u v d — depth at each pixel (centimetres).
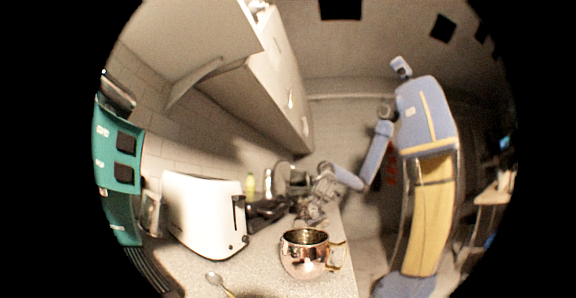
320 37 160.7
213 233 17.4
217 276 10.7
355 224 174.0
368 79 235.7
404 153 61.4
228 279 11.3
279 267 19.1
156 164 25.6
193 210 17.4
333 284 13.3
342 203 187.9
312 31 150.4
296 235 23.4
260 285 12.2
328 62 212.8
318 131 225.2
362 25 129.4
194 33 16.7
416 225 57.0
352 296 9.1
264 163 114.8
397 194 173.1
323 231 21.9
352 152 206.0
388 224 161.8
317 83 251.7
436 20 64.4
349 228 173.8
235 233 22.7
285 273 17.1
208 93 50.8
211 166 55.4
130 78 10.5
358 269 87.0
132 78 11.5
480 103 147.6
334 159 208.4
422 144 51.8
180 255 11.1
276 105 67.4
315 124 229.4
